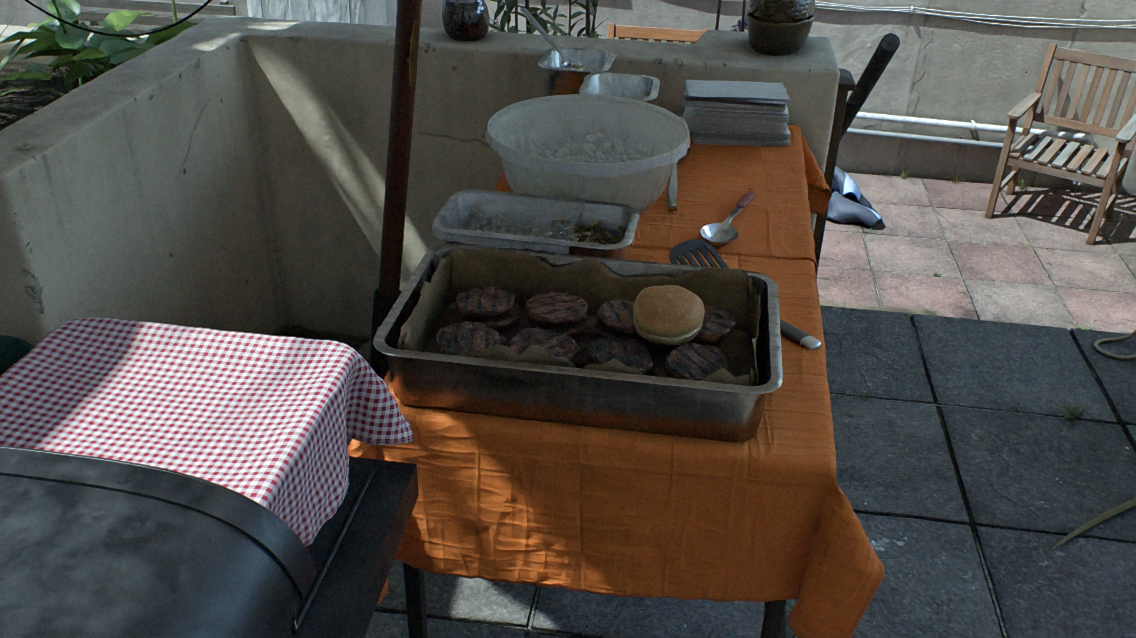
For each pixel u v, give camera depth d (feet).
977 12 19.228
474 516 4.570
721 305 4.932
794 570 4.530
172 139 7.179
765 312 4.686
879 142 20.763
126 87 6.797
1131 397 8.943
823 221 9.788
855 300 16.406
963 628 6.585
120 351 3.444
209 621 2.279
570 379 4.167
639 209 5.946
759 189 6.613
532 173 5.740
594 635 6.459
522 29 20.659
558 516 4.496
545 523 4.528
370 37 8.020
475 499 4.520
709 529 4.386
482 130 8.192
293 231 8.930
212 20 8.352
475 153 8.303
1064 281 17.165
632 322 4.643
